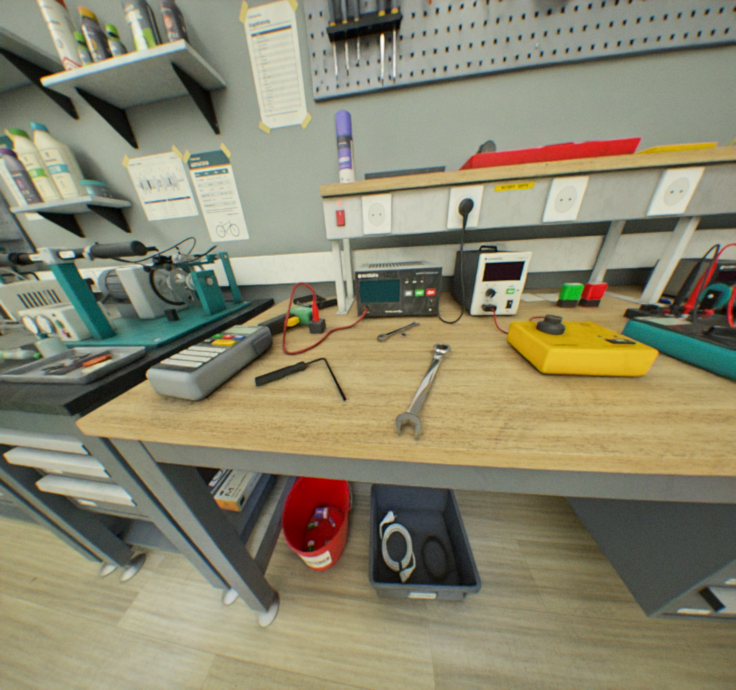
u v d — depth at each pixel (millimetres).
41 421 378
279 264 850
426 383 308
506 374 327
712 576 351
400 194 495
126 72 588
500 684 536
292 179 766
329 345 464
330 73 624
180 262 639
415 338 469
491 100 620
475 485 260
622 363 286
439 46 575
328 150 718
